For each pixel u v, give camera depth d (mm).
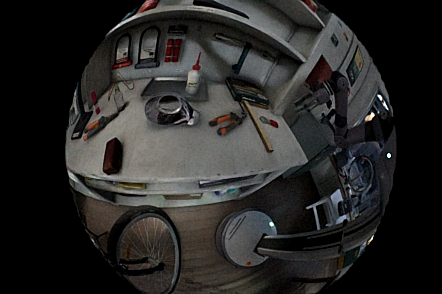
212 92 521
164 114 322
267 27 365
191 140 318
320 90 283
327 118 1070
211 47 443
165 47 344
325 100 290
